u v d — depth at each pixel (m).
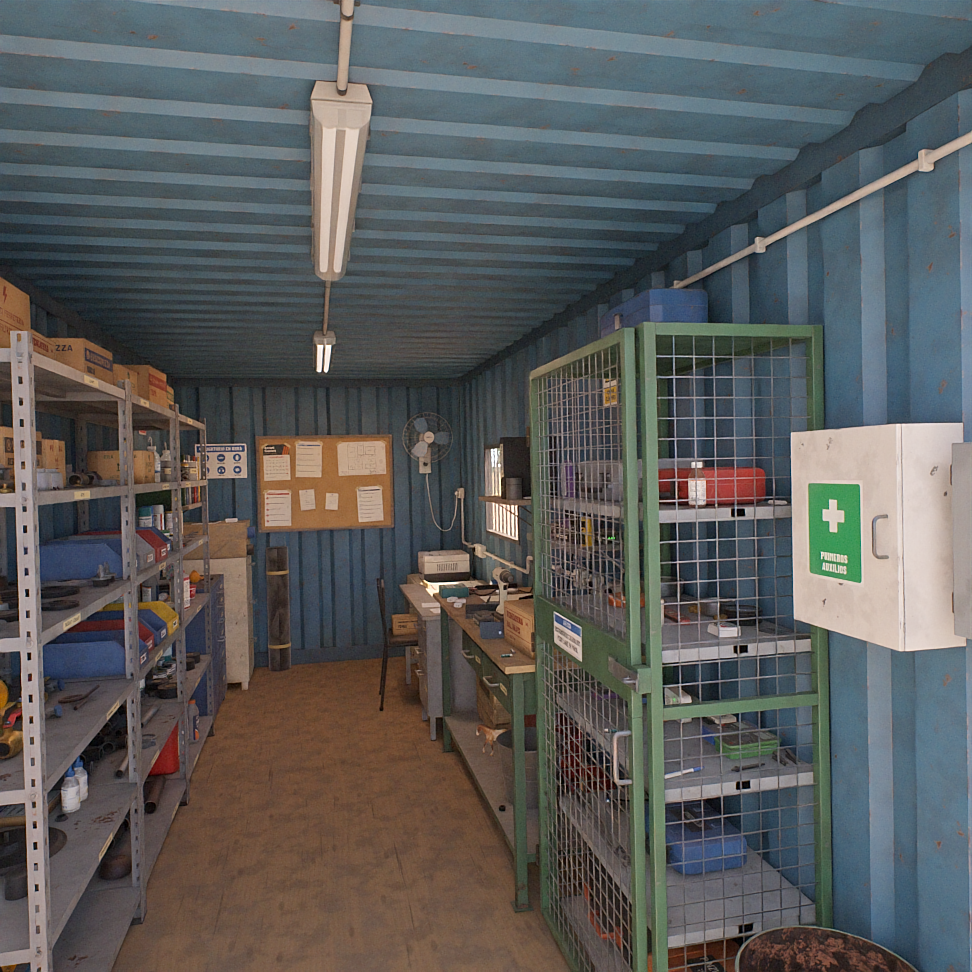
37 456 2.401
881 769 1.792
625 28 1.423
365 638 6.605
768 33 1.451
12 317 2.071
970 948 1.534
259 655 6.396
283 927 2.731
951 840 1.573
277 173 2.023
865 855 1.824
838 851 1.920
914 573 1.492
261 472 6.370
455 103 1.658
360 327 4.246
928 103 1.579
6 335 2.024
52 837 2.367
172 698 3.839
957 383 1.529
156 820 3.333
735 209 2.302
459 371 6.281
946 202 1.543
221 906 2.872
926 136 1.589
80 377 2.224
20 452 1.805
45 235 2.554
